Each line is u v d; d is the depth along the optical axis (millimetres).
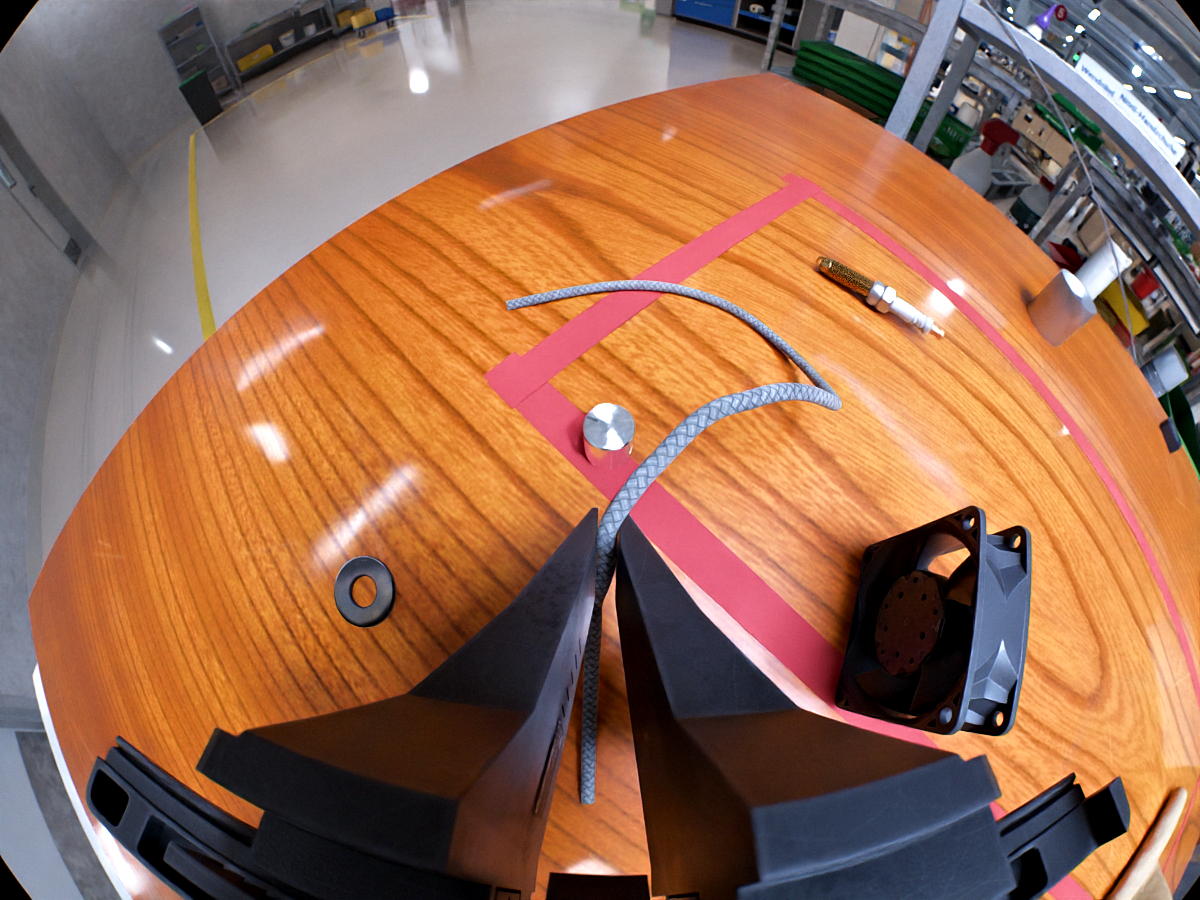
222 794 85
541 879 89
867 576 127
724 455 149
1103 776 75
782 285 185
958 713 61
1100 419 167
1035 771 89
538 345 165
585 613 78
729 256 191
